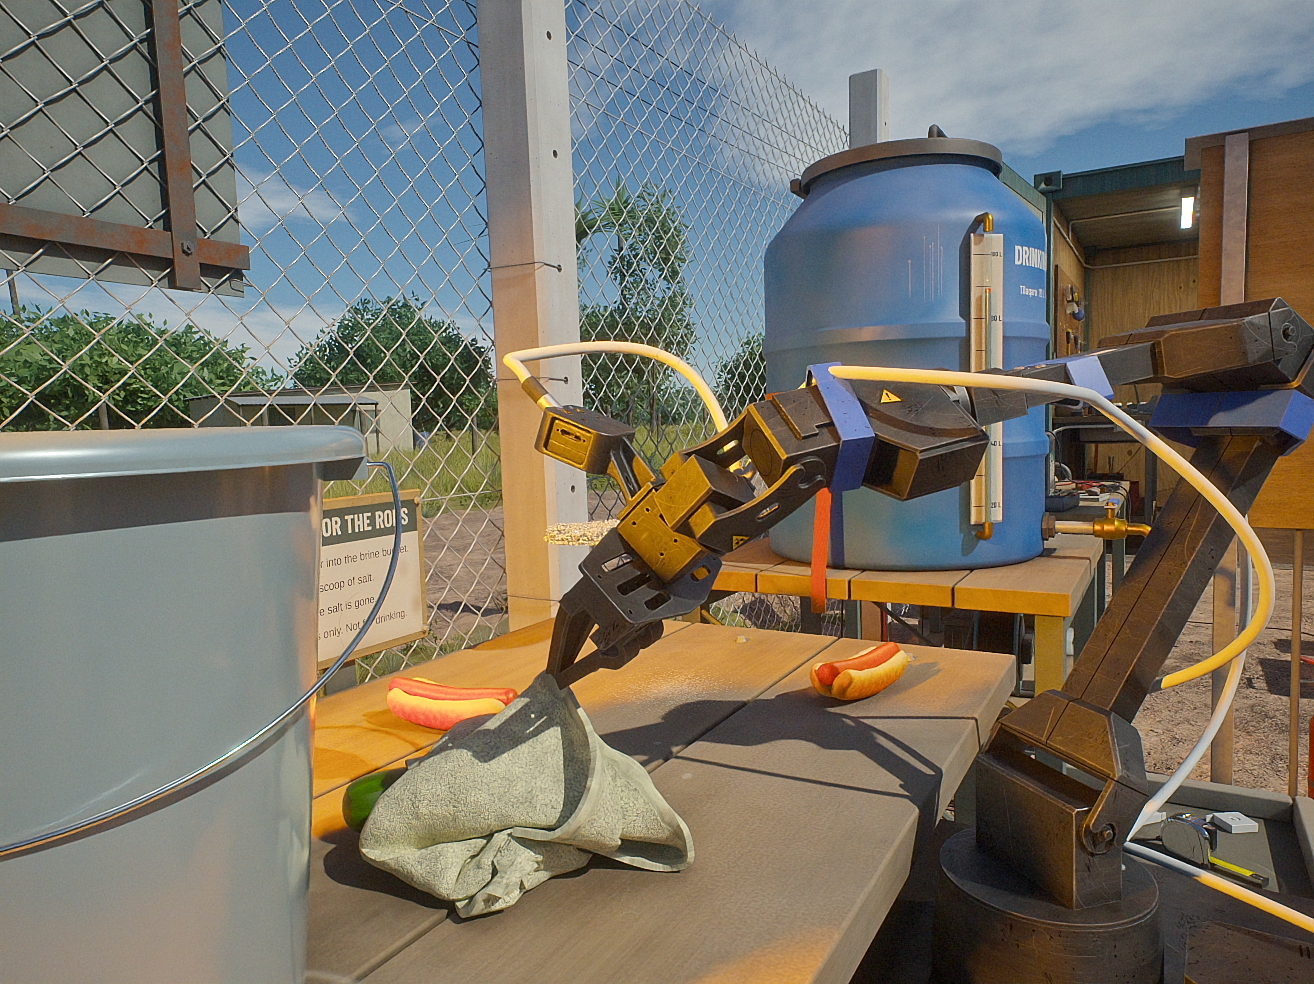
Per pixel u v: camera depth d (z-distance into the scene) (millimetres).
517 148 1514
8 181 957
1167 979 562
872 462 487
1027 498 1534
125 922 302
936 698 835
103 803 292
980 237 1431
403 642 984
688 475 479
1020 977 509
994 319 1448
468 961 450
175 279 1095
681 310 39935
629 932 470
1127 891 528
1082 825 506
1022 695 2467
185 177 1102
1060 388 458
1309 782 1976
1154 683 553
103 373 30284
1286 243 1827
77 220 1000
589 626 559
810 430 466
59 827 284
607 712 824
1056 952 498
